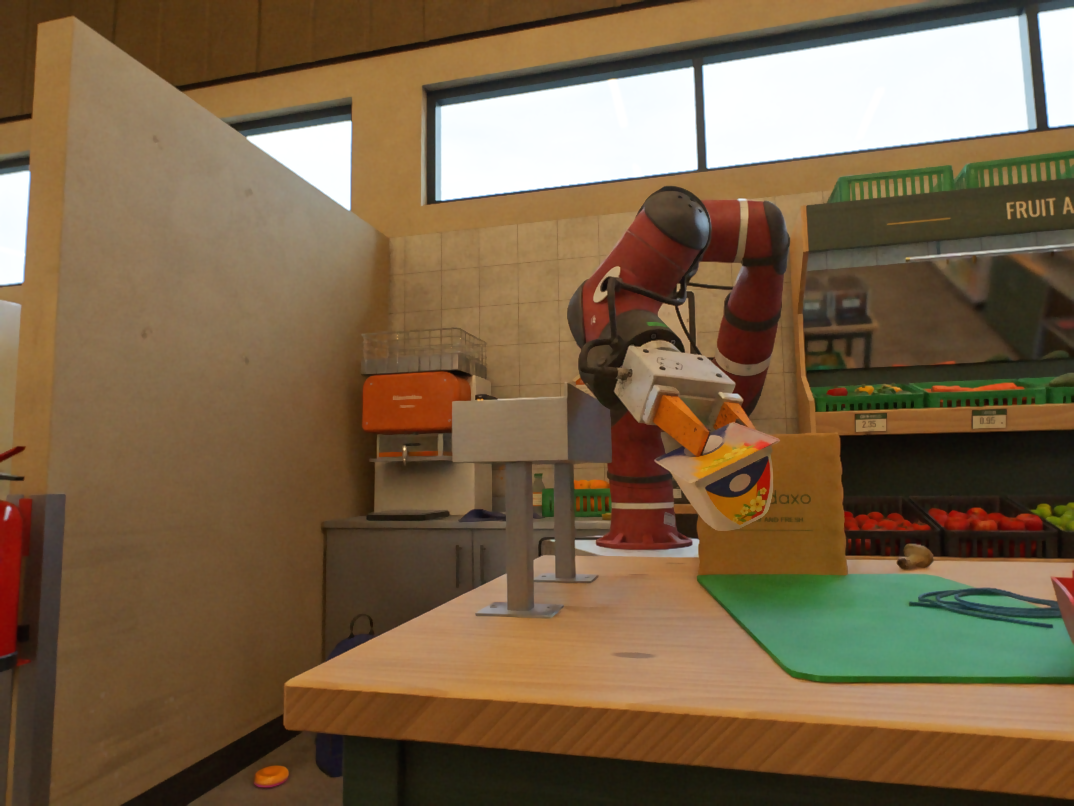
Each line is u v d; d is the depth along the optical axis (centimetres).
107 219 188.8
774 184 308.5
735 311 124.6
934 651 52.2
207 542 220.6
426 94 363.9
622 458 146.1
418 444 285.9
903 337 282.7
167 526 204.9
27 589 166.9
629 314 72.9
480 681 47.9
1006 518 220.5
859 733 39.4
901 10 305.4
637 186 324.2
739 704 42.4
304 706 48.1
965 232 246.9
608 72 340.7
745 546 93.4
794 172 306.8
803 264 265.0
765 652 54.4
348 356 310.5
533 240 334.6
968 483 276.5
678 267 77.0
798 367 289.0
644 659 52.9
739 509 54.7
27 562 167.6
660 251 75.7
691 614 69.1
